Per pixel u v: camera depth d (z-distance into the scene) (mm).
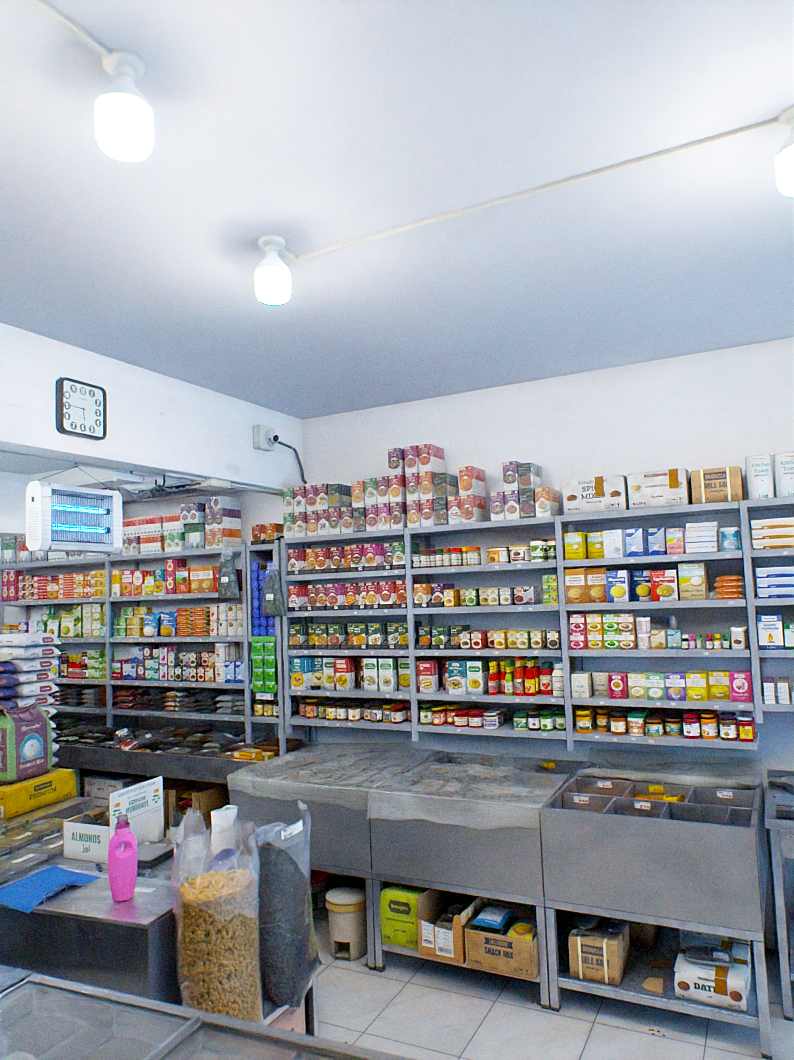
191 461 4337
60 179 2220
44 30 1642
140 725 5940
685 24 1700
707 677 3873
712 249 2867
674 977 3330
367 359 4051
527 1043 3139
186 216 2463
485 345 3896
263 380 4367
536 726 4184
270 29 1665
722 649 3774
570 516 4137
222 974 2662
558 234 2694
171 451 4200
